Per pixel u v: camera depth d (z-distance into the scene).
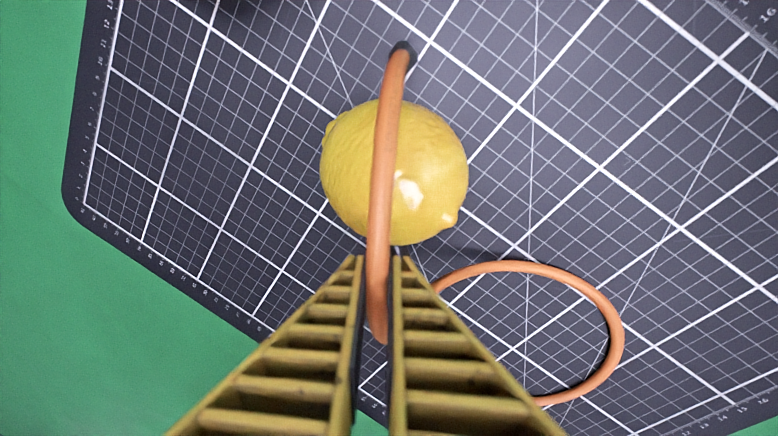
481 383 0.066
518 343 0.228
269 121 0.204
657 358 0.208
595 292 0.195
